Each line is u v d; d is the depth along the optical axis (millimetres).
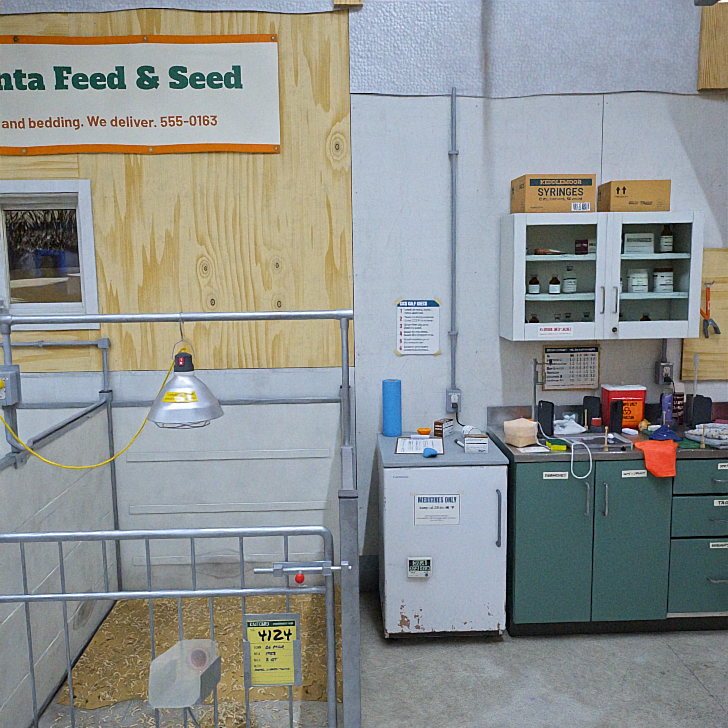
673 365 3732
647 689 2912
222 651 3154
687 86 3544
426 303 3646
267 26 3452
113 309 3605
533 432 3282
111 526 3639
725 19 3465
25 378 3638
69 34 3429
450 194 3583
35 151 3487
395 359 3683
